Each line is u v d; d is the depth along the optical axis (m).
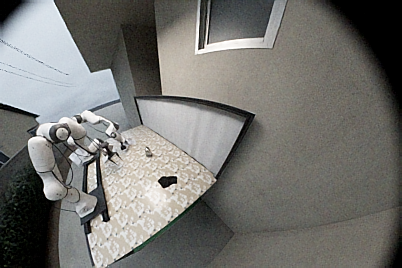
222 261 0.700
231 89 0.325
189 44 0.276
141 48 0.730
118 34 0.498
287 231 0.367
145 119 1.375
